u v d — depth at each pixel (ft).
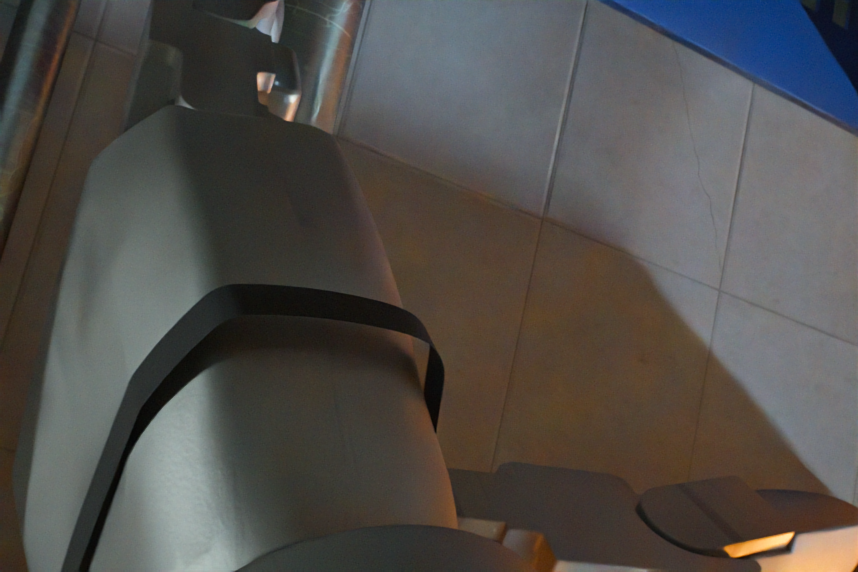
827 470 4.178
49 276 3.090
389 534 0.478
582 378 3.774
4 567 2.963
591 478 0.669
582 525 0.630
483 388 3.614
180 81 0.680
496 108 3.748
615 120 3.946
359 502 0.511
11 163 2.842
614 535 0.632
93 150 3.177
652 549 0.633
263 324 0.539
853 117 3.539
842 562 0.749
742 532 0.673
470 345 3.611
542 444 3.683
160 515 0.518
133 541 0.530
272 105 0.747
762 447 4.062
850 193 4.378
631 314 3.886
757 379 4.086
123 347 0.563
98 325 0.599
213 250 0.554
